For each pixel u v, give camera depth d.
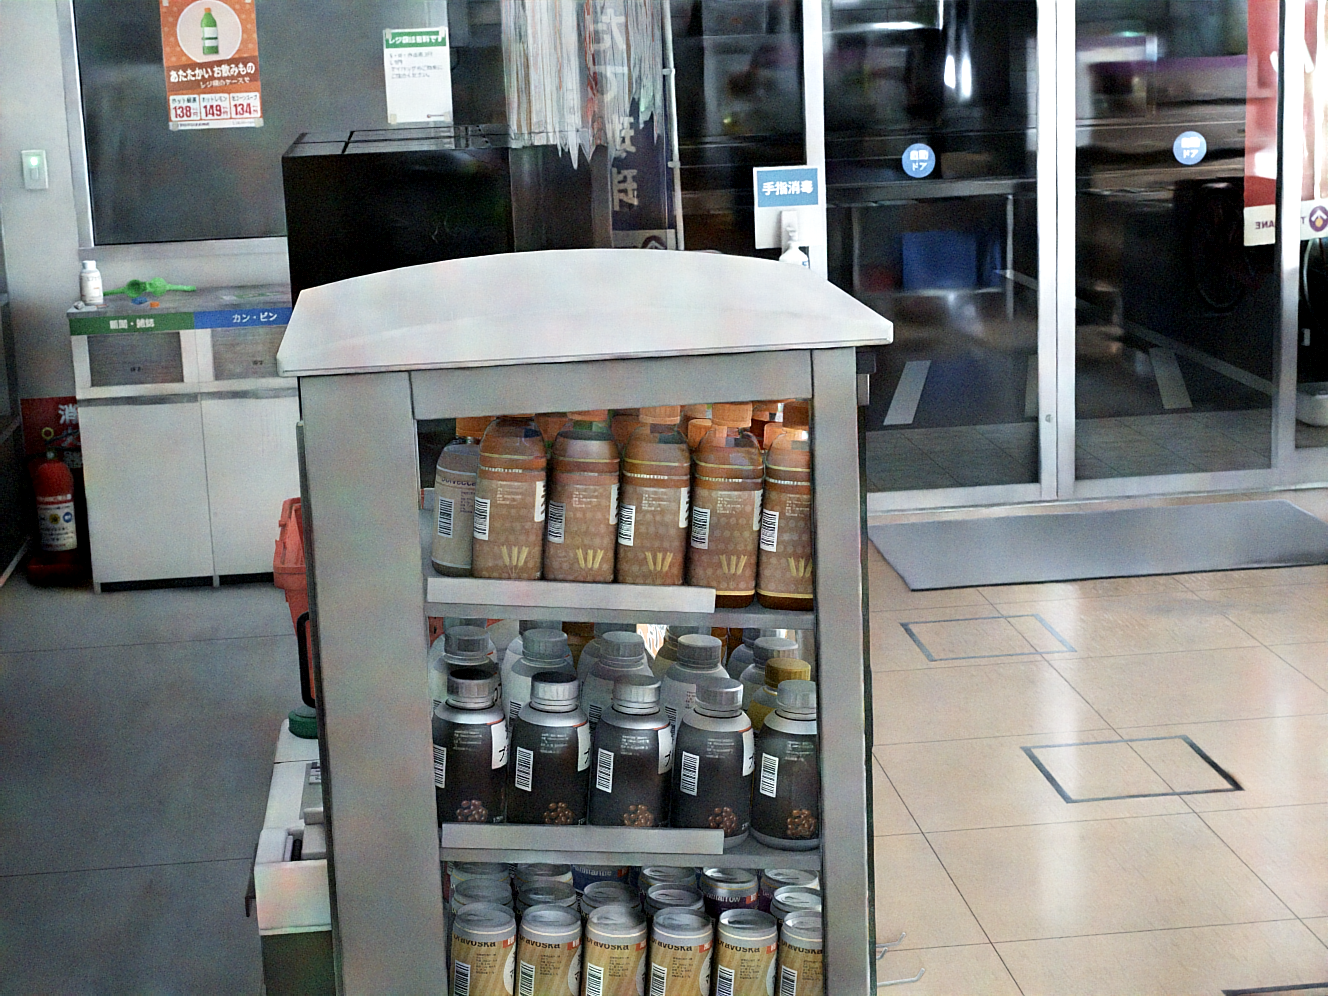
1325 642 6.257
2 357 7.581
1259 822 4.950
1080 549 7.366
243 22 7.489
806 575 1.876
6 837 5.158
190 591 7.295
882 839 4.937
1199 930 4.403
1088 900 4.567
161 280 7.353
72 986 4.349
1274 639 6.304
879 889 4.664
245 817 5.225
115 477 7.207
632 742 1.886
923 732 5.635
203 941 4.536
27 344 7.581
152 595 7.264
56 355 7.598
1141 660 6.158
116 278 7.568
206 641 6.706
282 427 7.230
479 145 3.777
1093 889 4.621
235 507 7.265
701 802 1.903
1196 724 5.614
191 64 7.499
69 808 5.331
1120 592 6.849
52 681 6.361
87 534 7.675
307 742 2.654
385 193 3.472
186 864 4.951
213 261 7.590
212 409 7.196
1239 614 6.564
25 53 7.396
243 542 7.290
